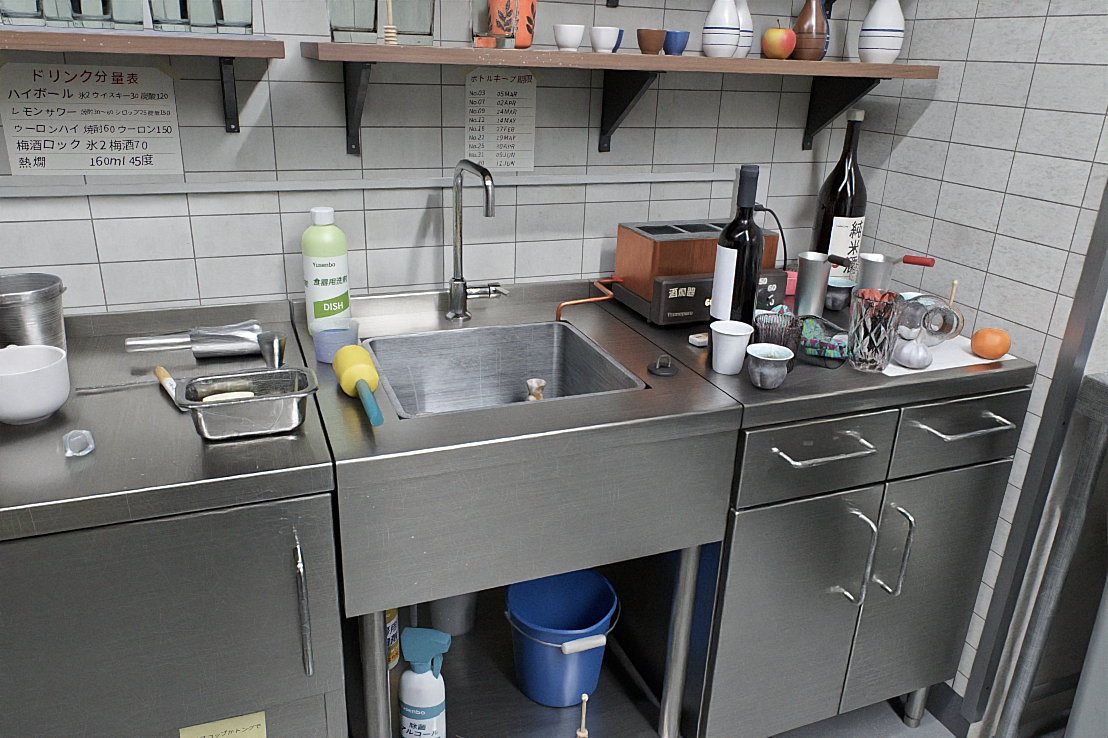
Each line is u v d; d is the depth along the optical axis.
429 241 1.579
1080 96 1.345
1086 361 1.411
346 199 1.494
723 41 1.439
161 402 1.160
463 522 1.117
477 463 1.088
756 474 1.272
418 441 1.074
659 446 1.197
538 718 1.507
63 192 1.315
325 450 1.041
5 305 1.191
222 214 1.425
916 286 1.711
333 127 1.443
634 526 1.233
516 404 1.200
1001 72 1.476
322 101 1.421
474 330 1.509
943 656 1.637
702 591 1.401
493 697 1.552
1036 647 1.554
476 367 1.537
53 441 1.038
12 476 0.952
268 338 1.205
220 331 1.366
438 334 1.485
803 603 1.420
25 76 1.252
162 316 1.433
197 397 1.082
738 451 1.262
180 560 0.986
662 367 1.361
